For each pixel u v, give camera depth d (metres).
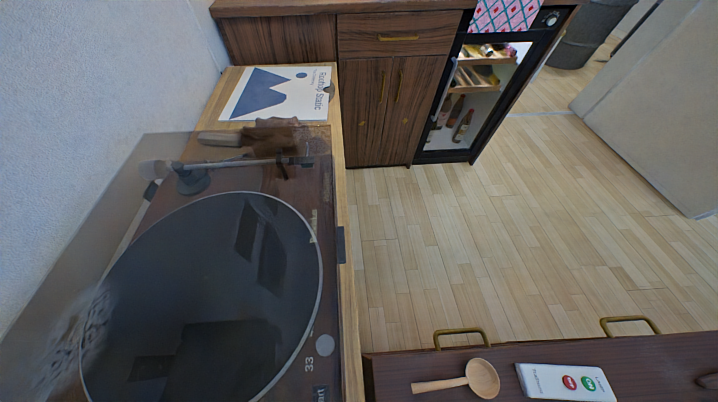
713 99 1.131
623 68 1.489
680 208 1.260
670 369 0.306
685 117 1.224
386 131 1.182
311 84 0.733
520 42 0.890
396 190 1.380
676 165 1.267
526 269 1.093
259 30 0.798
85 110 0.367
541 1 0.753
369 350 0.913
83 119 0.363
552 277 1.070
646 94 1.371
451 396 0.293
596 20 1.892
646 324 0.953
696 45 1.173
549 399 0.290
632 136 1.447
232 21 0.771
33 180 0.299
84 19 0.373
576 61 2.142
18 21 0.294
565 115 1.789
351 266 0.393
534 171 1.454
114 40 0.423
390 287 1.053
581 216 1.259
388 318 0.979
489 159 1.521
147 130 0.485
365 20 0.775
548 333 0.939
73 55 0.354
